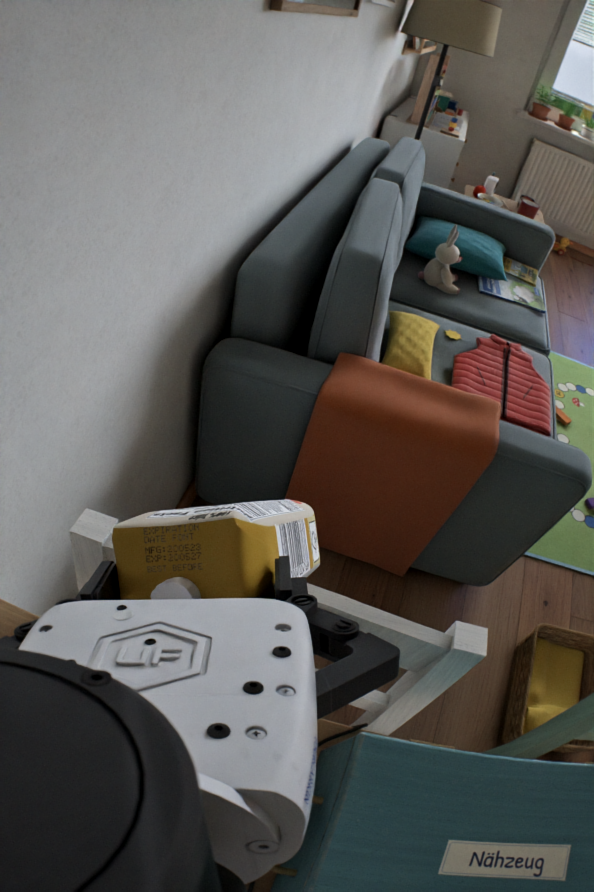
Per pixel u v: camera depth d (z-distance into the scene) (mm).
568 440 1983
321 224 1194
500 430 1076
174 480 1349
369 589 1459
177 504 1472
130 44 418
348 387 1058
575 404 2141
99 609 193
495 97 2706
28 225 446
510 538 1219
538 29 2230
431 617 1428
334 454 1140
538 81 2575
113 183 550
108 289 658
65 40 335
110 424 838
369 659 192
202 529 254
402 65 2152
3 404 533
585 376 2294
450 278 1667
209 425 1221
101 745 52
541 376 1525
